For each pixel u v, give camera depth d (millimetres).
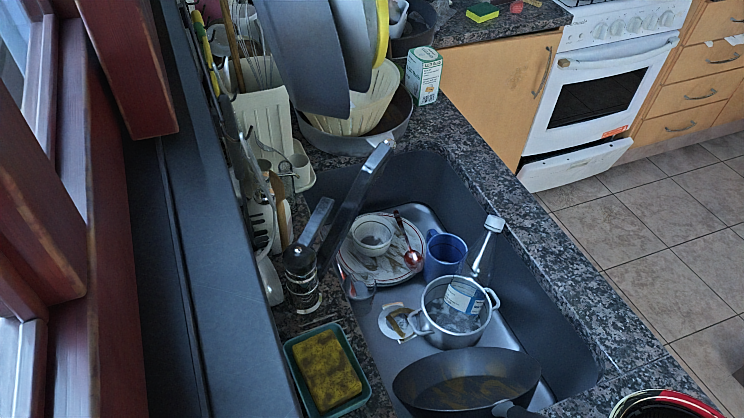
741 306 1843
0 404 170
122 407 197
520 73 1585
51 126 261
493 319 986
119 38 319
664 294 1864
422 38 1243
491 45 1471
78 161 254
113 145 330
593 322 770
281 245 743
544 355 885
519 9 1491
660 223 2116
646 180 2301
